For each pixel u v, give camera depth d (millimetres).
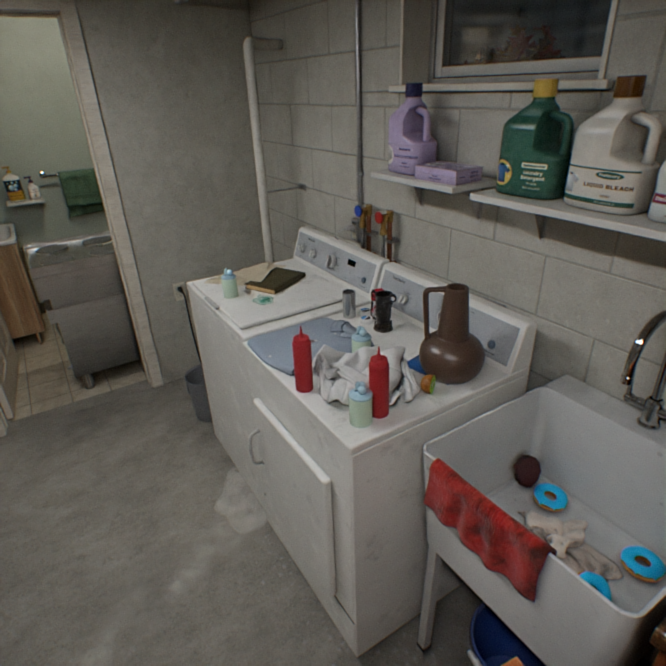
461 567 1272
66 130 3903
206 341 2241
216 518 2182
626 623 861
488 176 1603
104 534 2127
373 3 1833
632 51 1151
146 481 2406
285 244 3067
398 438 1284
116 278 2975
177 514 2211
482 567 1186
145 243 2810
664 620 795
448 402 1353
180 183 2791
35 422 2874
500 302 1705
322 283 2137
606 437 1350
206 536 2097
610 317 1376
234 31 2648
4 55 3537
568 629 987
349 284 2122
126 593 1873
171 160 2720
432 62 1835
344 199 2360
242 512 2208
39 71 3676
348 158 2239
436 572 1448
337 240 2246
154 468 2486
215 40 2615
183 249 2942
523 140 1268
